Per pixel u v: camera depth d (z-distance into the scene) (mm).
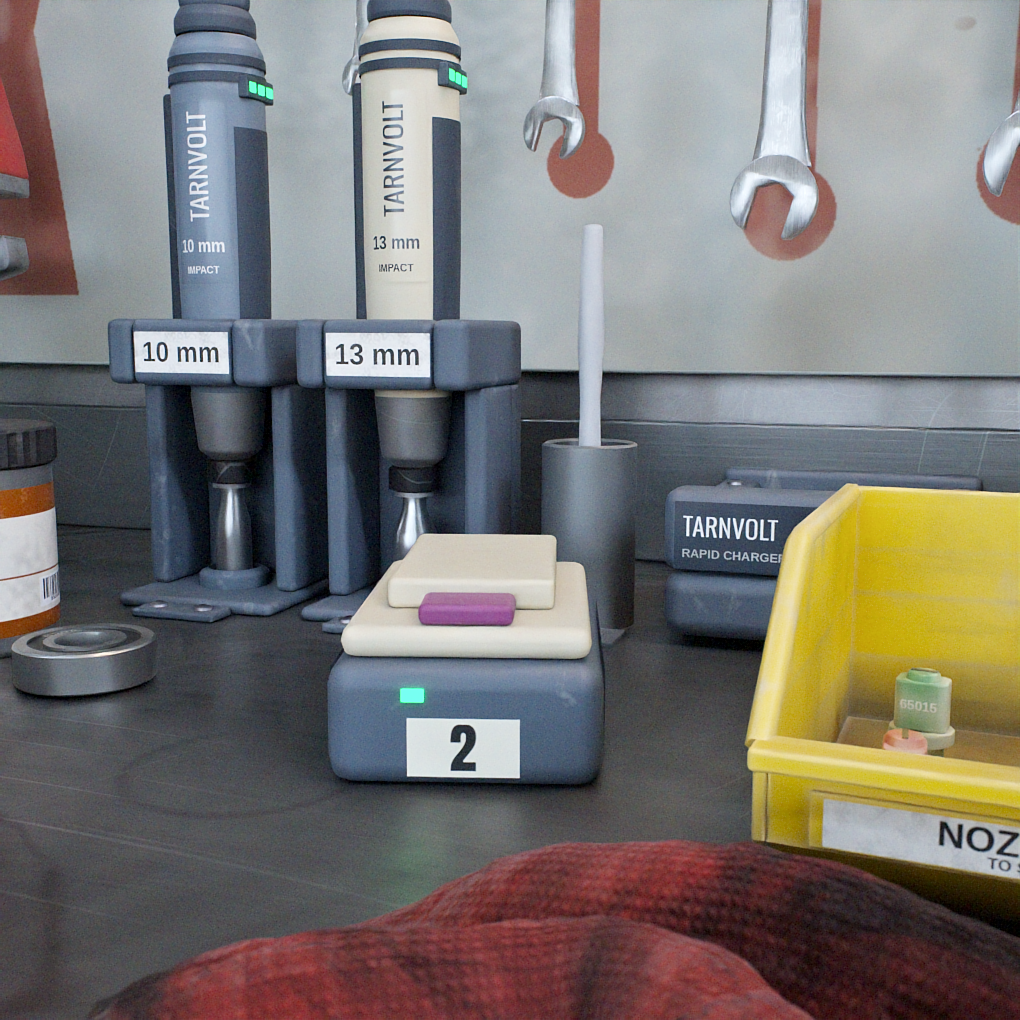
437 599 338
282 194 686
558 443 525
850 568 363
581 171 631
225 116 523
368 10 500
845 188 593
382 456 565
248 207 532
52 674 409
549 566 370
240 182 528
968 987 164
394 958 173
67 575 618
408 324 488
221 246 530
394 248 504
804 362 610
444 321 484
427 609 332
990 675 362
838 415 641
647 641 490
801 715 292
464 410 550
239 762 352
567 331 646
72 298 738
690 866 199
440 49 494
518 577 353
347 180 672
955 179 577
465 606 332
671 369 631
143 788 333
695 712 399
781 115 556
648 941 165
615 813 316
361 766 331
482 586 351
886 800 244
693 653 472
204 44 518
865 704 377
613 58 618
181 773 344
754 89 599
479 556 386
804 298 606
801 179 555
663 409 669
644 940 166
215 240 530
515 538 419
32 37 721
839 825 247
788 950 188
